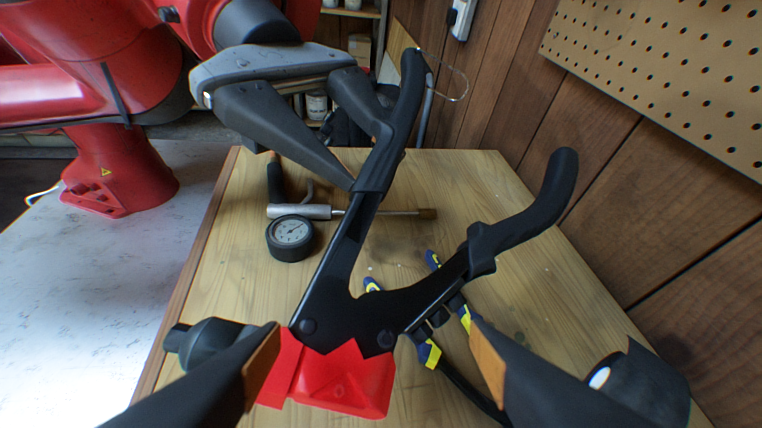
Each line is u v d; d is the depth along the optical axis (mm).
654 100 357
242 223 455
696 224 341
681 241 356
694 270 344
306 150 189
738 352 309
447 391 320
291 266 410
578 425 64
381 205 526
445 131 1055
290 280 394
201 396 73
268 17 210
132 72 254
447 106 1031
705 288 335
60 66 239
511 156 680
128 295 505
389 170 201
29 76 277
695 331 345
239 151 591
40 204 622
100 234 587
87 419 382
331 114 1075
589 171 478
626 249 422
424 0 1232
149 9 235
